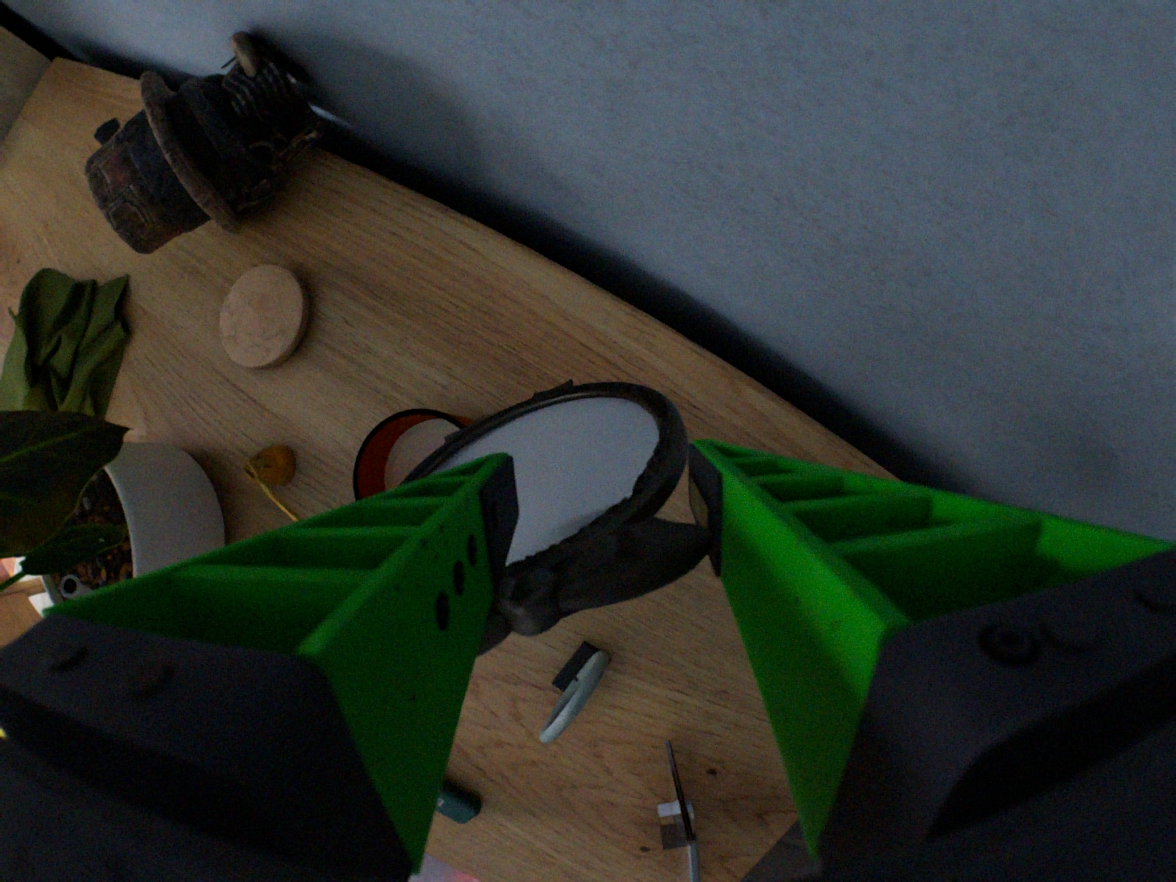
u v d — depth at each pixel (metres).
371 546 0.062
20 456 0.198
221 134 0.270
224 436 0.381
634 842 0.367
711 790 0.365
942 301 0.188
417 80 0.255
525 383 0.371
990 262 0.146
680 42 0.143
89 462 0.241
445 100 0.267
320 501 0.377
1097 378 0.146
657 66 0.161
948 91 0.098
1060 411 0.185
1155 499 0.166
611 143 0.233
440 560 0.062
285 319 0.361
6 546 0.165
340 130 0.405
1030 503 0.295
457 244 0.374
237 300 0.363
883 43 0.098
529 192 0.350
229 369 0.381
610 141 0.231
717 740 0.365
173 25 0.278
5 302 0.398
